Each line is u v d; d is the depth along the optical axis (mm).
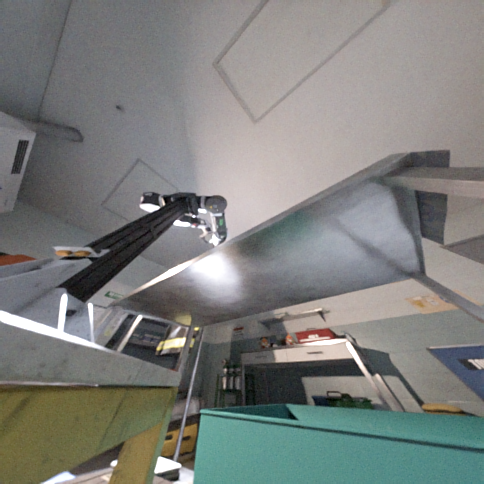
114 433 90
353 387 1583
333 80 1347
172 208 514
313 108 1483
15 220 2096
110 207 2341
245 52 1240
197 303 836
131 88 1405
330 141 1677
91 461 1063
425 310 1691
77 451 68
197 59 1274
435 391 1300
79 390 68
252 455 208
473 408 1157
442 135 1621
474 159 1781
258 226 444
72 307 191
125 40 1210
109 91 1422
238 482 197
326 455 174
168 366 2279
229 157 1811
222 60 1272
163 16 1129
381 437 163
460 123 1546
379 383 1505
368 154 1763
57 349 56
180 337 1249
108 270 251
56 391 58
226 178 1993
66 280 188
